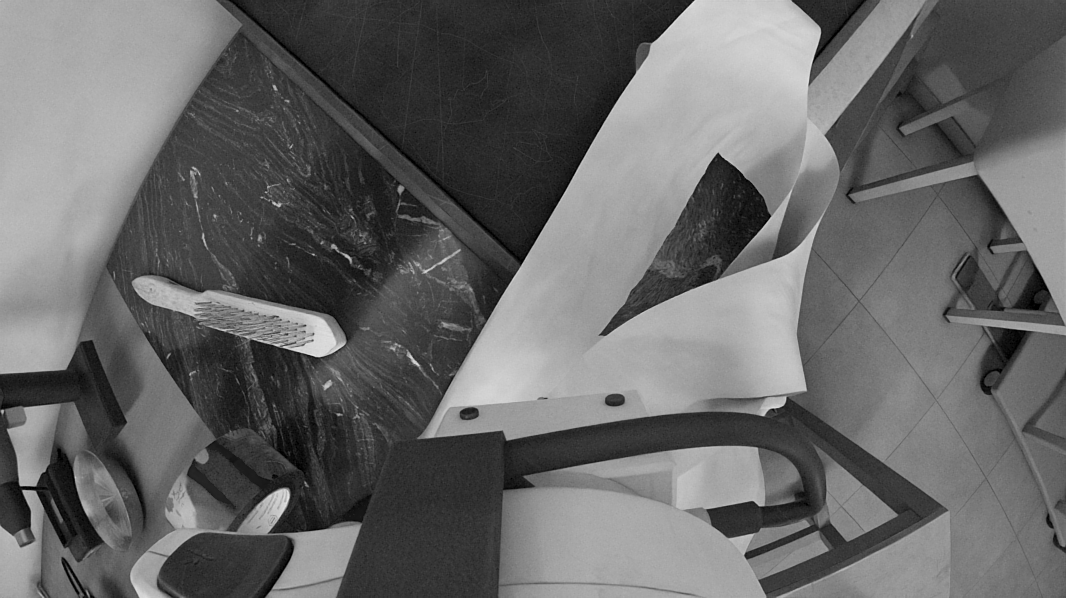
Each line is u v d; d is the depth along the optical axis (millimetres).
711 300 213
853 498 1135
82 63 255
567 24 271
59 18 202
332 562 63
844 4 237
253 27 299
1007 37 577
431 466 64
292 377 384
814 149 239
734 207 266
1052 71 382
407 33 288
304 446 387
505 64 279
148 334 418
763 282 206
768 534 1185
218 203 389
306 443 386
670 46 210
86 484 438
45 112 249
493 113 282
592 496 68
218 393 402
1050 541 961
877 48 263
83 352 369
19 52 185
